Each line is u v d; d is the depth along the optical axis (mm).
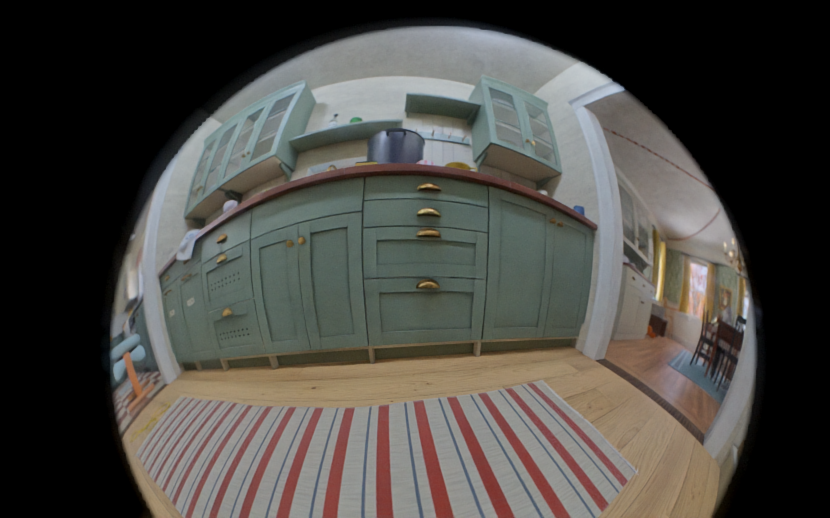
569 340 1134
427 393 676
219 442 286
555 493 284
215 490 149
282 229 512
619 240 610
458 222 663
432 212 608
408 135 496
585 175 584
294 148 529
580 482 288
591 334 949
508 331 921
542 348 1103
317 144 601
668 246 1439
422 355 963
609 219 582
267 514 187
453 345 973
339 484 319
